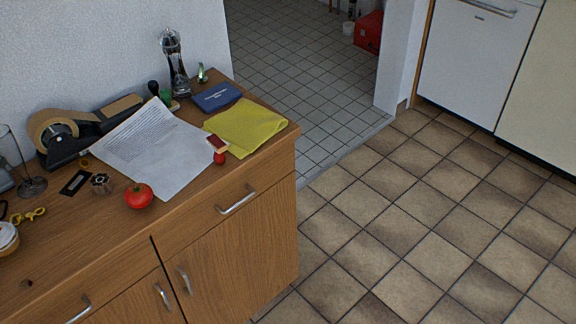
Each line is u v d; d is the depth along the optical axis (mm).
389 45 2210
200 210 1057
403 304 1674
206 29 1275
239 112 1170
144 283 1052
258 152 1073
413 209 1985
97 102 1155
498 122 2098
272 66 2839
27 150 1091
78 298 926
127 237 914
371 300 1691
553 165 2072
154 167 1053
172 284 1133
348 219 1963
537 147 2009
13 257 893
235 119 1156
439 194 2038
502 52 1918
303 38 3058
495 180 2082
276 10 3366
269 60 2886
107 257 895
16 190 1022
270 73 2782
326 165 2199
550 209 1950
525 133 2020
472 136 2297
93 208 973
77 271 863
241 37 3107
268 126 1123
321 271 1788
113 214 959
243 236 1250
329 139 2332
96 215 959
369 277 1759
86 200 991
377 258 1818
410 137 2317
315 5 3389
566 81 1770
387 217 1961
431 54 2201
